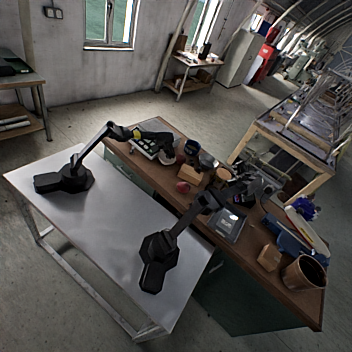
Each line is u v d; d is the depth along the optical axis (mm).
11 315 1310
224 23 4731
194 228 1559
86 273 1607
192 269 995
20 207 1192
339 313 2102
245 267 1057
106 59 3023
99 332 1393
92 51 2778
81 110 3022
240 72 5995
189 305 1691
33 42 2204
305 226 1122
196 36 4405
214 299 1451
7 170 1985
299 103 4154
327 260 1127
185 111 4123
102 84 3260
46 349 1258
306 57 9439
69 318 1392
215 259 1226
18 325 1290
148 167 1302
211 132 3874
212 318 1681
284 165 3511
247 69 6308
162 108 3890
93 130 2802
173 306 858
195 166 1469
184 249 1054
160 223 1113
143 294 852
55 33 2307
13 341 1237
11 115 2258
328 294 2218
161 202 1571
